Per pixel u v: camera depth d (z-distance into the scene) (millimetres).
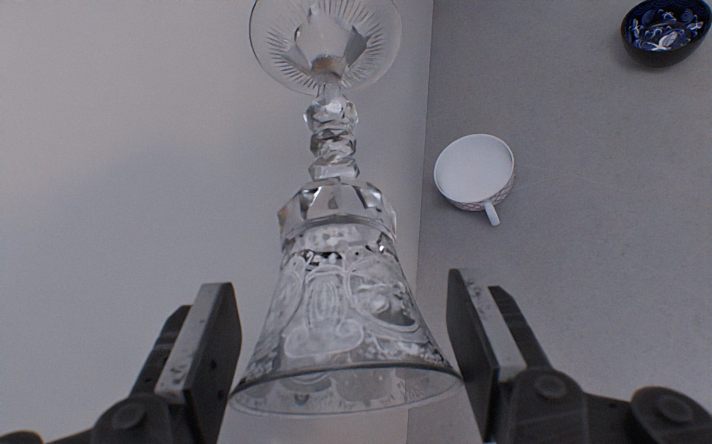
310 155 367
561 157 566
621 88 574
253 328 285
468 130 642
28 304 171
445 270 564
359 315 106
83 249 192
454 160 593
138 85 225
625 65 585
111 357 199
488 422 95
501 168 577
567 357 466
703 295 442
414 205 594
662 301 454
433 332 536
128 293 209
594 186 533
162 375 89
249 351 280
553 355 473
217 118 273
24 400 167
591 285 487
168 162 237
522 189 569
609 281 482
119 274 206
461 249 567
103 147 205
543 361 94
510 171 560
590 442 77
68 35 195
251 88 306
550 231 531
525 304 507
